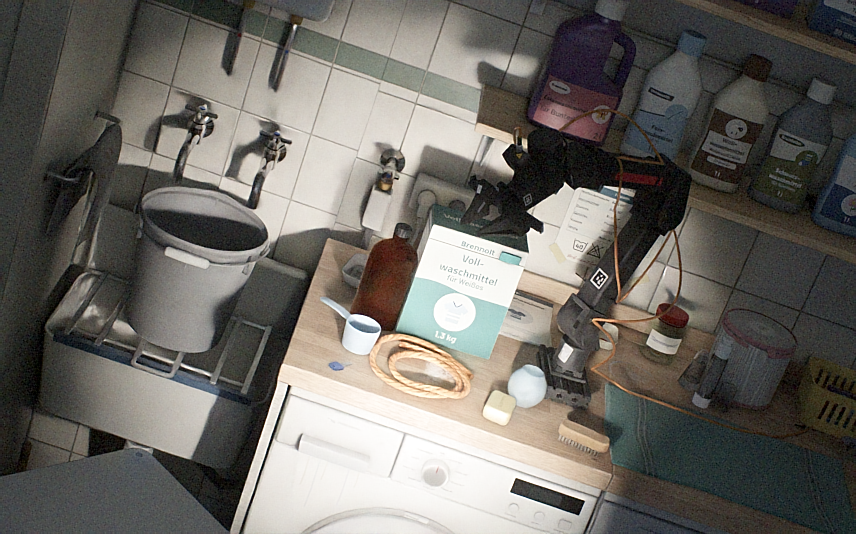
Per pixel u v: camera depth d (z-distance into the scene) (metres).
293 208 3.474
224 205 3.418
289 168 3.439
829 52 2.997
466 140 3.385
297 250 3.512
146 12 3.329
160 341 3.298
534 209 3.434
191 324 3.279
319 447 2.957
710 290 3.475
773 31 2.990
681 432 3.145
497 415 2.936
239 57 3.352
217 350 3.563
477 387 3.043
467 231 3.058
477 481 2.989
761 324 3.366
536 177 2.812
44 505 2.351
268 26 3.321
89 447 3.746
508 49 3.302
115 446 3.740
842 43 3.038
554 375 3.122
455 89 3.343
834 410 3.399
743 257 3.439
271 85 3.370
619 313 3.492
